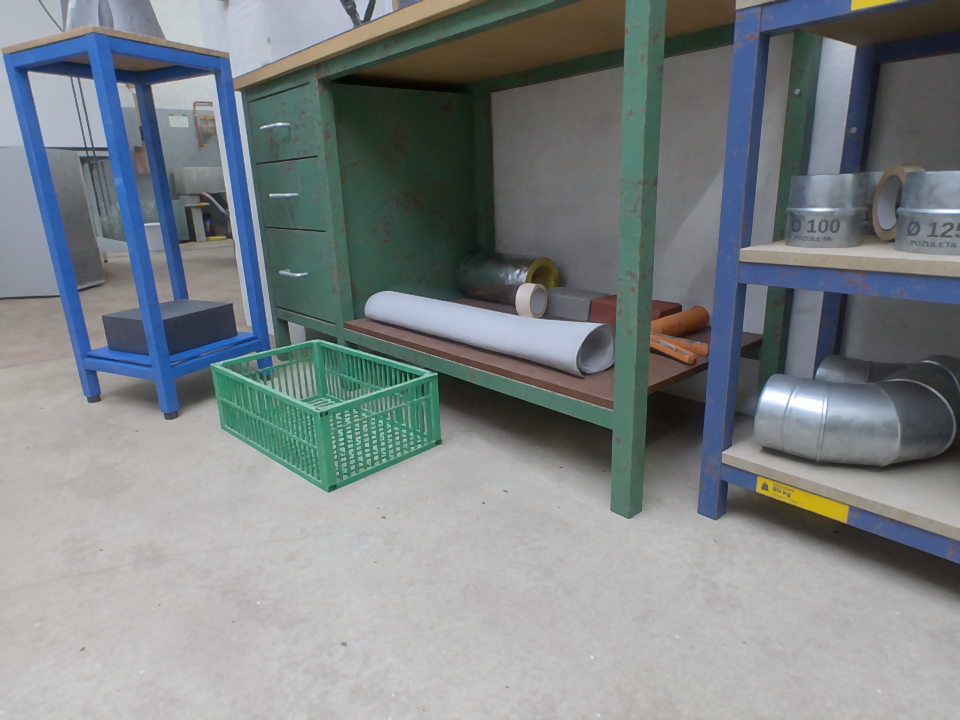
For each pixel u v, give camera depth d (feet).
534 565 3.033
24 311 10.507
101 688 2.383
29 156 5.055
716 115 4.481
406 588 2.900
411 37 3.926
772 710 2.166
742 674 2.326
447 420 4.929
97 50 4.337
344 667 2.438
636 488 3.391
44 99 12.825
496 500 3.665
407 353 4.793
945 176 2.382
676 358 3.936
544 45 4.558
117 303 10.920
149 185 23.682
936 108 3.513
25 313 10.318
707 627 2.574
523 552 3.143
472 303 6.114
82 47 4.402
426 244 6.105
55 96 12.939
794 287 2.773
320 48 4.654
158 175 6.026
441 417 4.997
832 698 2.205
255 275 5.834
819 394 2.937
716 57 4.391
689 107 4.623
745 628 2.559
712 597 2.754
